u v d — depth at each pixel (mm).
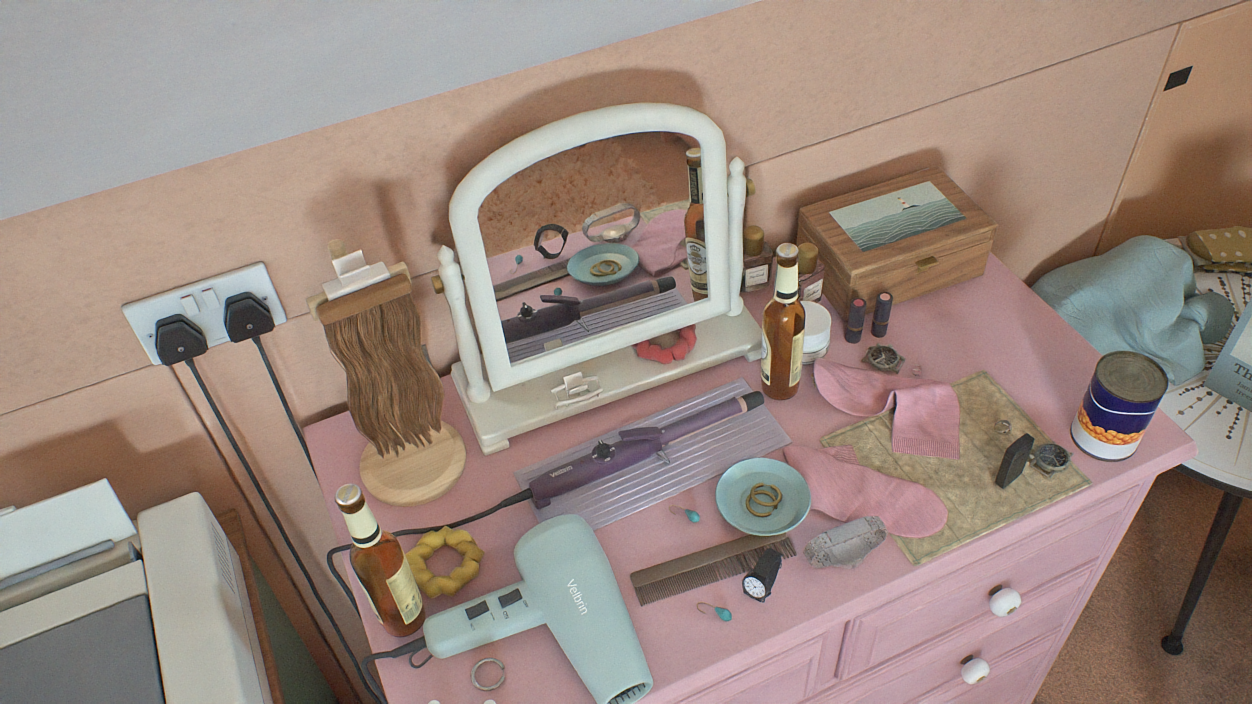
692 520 1165
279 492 1386
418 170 1140
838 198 1398
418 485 1201
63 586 1126
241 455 1260
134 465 1248
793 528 1160
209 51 658
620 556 1146
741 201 1214
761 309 1396
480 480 1226
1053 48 1455
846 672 1241
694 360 1300
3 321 1049
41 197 937
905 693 1365
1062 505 1165
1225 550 1989
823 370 1276
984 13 1351
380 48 803
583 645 1008
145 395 1186
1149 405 1126
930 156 1497
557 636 1035
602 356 1312
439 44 858
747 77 1252
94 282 1063
